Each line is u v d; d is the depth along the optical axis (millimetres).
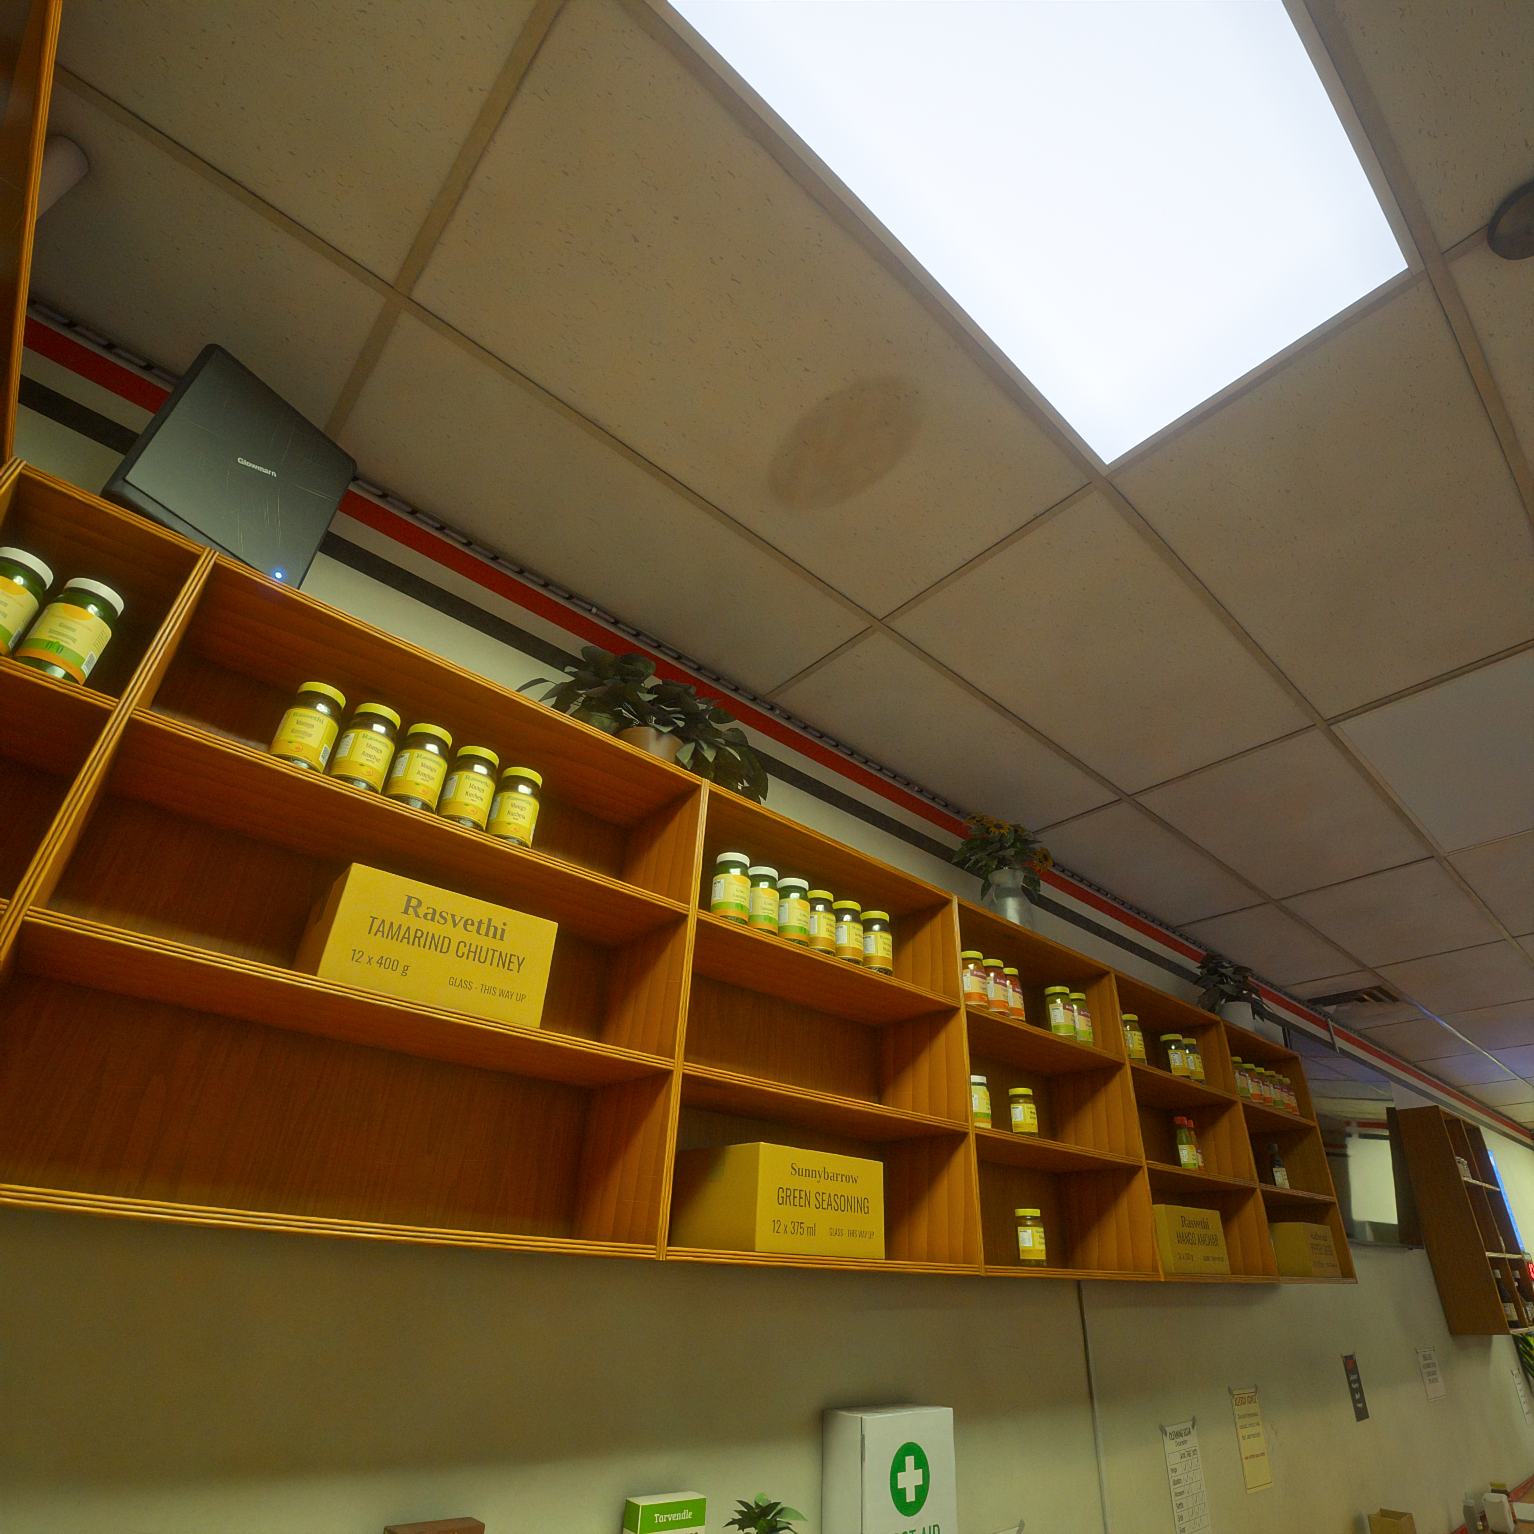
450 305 1406
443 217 1279
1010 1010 2194
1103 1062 2397
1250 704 2274
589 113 1157
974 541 1819
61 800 1172
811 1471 1565
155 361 1501
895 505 1744
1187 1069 2727
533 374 1515
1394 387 1456
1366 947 3813
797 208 1258
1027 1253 1875
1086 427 1554
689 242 1307
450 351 1480
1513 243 1210
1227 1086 2885
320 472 1409
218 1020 1205
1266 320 1360
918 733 2461
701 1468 1429
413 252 1326
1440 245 1245
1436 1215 4522
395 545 1734
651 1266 1515
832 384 1512
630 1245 1217
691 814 1664
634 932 1619
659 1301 1499
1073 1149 2066
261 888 1312
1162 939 3589
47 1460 917
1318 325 1361
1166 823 2857
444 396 1559
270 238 1313
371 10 1055
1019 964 2521
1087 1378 2197
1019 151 1170
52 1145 1027
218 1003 1148
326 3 1049
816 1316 1709
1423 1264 4380
